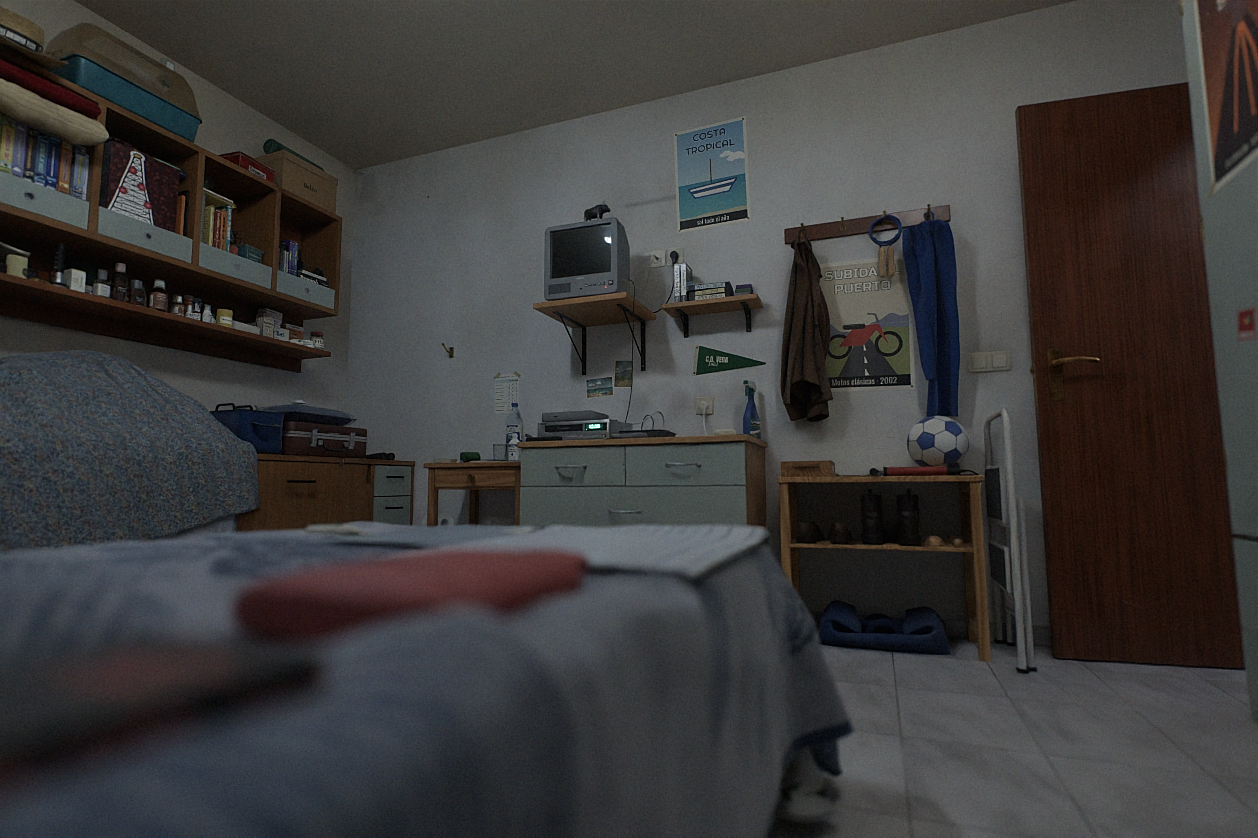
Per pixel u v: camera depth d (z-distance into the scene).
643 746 0.469
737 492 2.358
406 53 2.823
